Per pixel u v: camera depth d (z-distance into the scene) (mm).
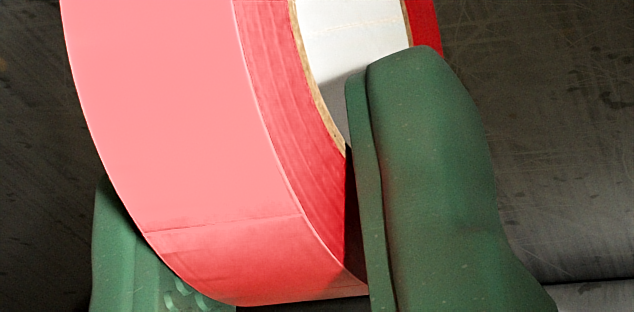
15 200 304
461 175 142
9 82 253
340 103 183
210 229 141
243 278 149
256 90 131
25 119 267
